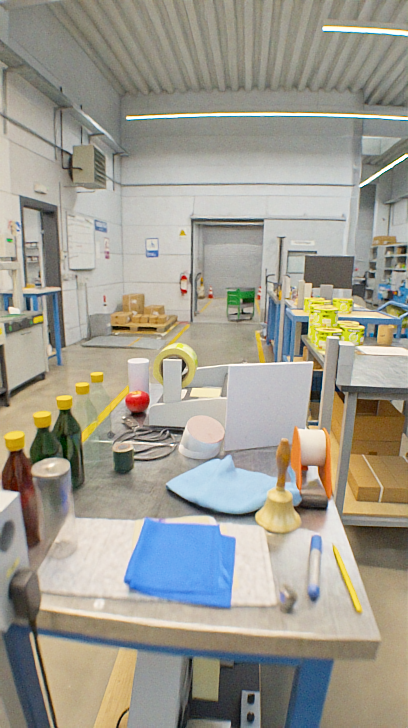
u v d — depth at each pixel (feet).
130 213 29.984
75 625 1.772
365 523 5.914
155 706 2.580
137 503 2.619
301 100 26.751
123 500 2.650
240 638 1.684
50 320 20.939
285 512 2.362
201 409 3.693
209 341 23.555
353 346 4.871
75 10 17.121
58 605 1.789
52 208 19.180
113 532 2.307
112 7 17.054
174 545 2.144
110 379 15.613
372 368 6.160
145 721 2.530
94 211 24.694
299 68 23.753
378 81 24.709
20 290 14.750
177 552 2.091
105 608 1.787
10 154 15.311
